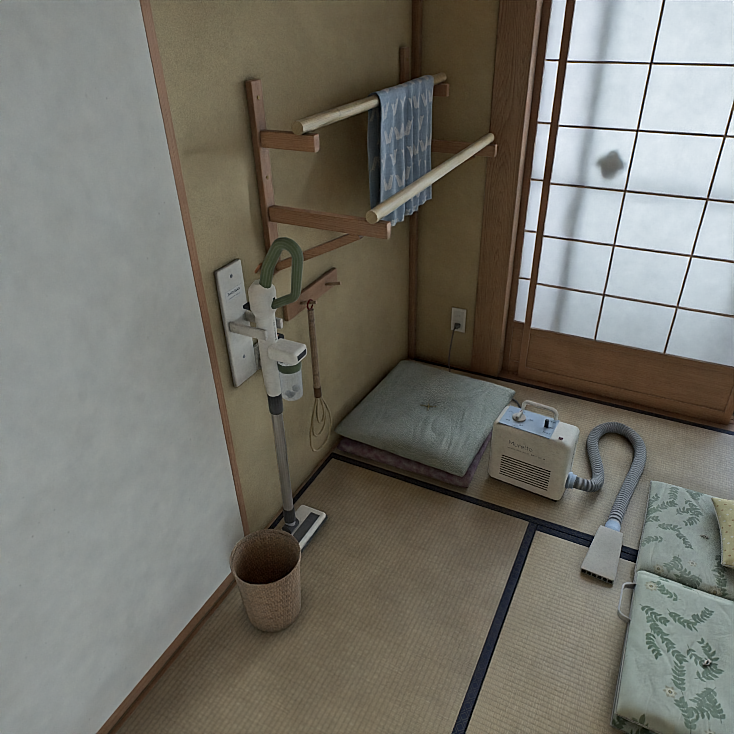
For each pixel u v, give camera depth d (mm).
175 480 1605
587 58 2195
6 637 1231
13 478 1163
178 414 1556
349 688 1676
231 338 1722
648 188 2315
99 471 1357
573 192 2447
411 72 2424
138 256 1318
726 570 1910
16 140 1022
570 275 2622
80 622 1408
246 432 1931
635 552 2049
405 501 2279
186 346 1525
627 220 2406
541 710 1612
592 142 2324
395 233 2643
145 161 1278
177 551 1682
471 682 1681
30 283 1104
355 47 2002
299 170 1869
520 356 2916
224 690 1680
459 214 2662
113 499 1415
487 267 2713
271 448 2096
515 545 2087
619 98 2211
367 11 2019
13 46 983
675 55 2073
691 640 1648
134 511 1489
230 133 1550
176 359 1502
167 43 1307
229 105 1524
